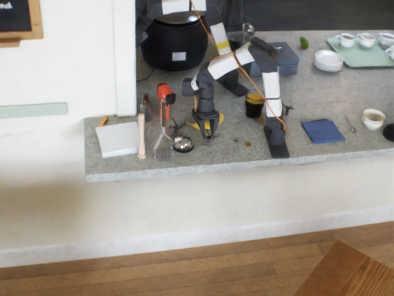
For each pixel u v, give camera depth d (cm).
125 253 263.7
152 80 236.1
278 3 555.4
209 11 209.5
